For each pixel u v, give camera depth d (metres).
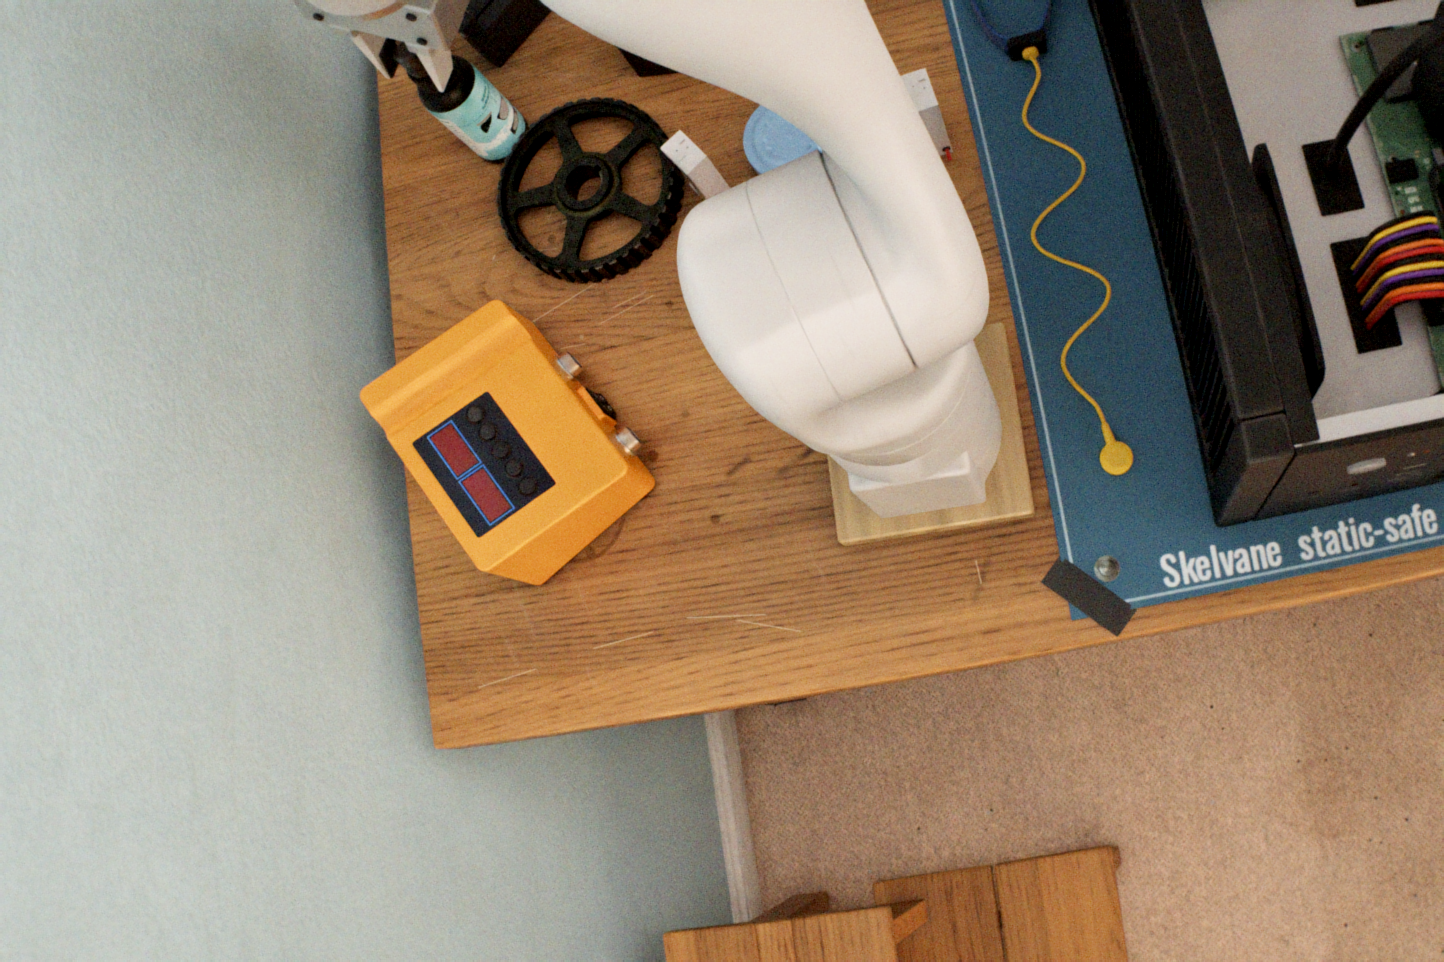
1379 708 1.462
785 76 0.405
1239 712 1.505
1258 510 0.731
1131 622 0.773
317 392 0.883
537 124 0.905
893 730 1.607
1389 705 1.459
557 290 0.905
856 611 0.816
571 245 0.886
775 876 1.612
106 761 0.612
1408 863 1.421
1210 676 1.521
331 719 0.820
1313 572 0.748
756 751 1.645
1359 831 1.443
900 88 0.451
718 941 1.119
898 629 0.808
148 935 0.609
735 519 0.845
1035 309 0.817
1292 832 1.464
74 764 0.589
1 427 0.586
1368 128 0.758
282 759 0.759
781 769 1.633
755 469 0.848
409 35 0.722
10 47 0.626
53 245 0.643
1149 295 0.800
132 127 0.724
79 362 0.650
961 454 0.703
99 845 0.592
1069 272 0.816
